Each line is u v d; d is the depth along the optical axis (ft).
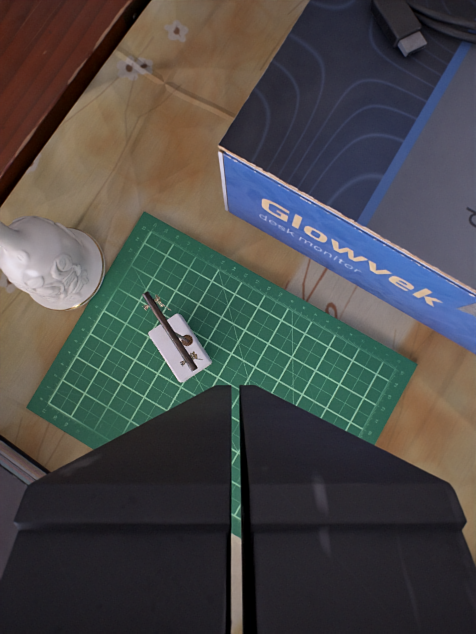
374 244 1.087
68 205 1.518
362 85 1.071
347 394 1.426
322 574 0.167
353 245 1.167
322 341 1.444
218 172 1.519
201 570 0.168
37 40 1.552
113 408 1.441
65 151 1.530
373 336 1.452
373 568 0.168
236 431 1.424
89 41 1.546
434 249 1.028
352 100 1.068
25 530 0.179
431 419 1.422
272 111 1.070
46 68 1.541
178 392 1.441
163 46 1.562
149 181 1.522
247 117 1.070
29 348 1.478
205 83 1.552
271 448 0.241
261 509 0.179
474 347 1.376
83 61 1.541
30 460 1.434
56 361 1.461
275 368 1.440
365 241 1.100
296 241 1.395
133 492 0.185
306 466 0.211
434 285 1.111
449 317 1.259
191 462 0.217
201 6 1.575
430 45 1.076
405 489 0.186
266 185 1.121
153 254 1.487
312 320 1.452
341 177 1.050
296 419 0.311
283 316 1.455
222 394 0.418
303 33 1.088
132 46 1.561
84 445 1.443
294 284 1.476
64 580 0.165
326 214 1.081
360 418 1.417
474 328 1.228
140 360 1.454
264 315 1.457
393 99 1.065
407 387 1.434
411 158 1.050
